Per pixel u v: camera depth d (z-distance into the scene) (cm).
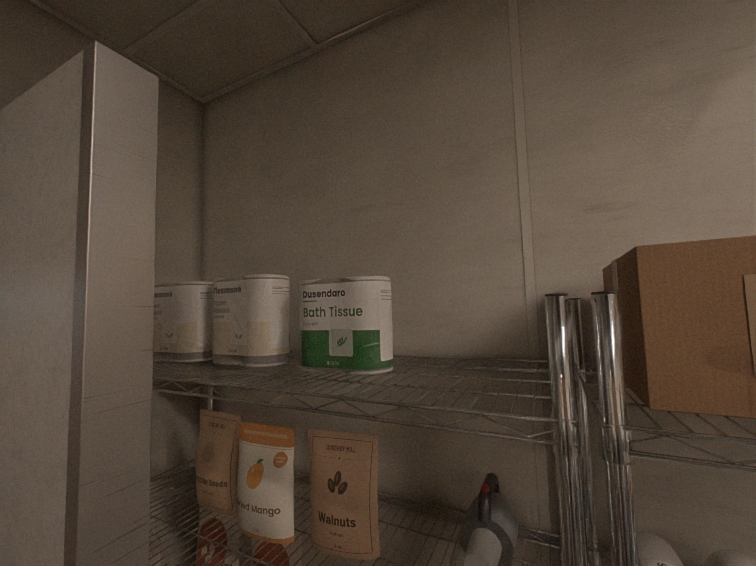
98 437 21.0
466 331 87.5
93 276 21.3
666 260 40.0
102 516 21.0
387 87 102.0
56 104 24.3
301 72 117.7
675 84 70.9
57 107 24.2
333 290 69.9
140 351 23.5
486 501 65.6
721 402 37.2
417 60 98.0
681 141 69.9
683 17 70.9
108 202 22.3
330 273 107.6
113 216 22.5
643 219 72.1
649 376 40.1
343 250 105.9
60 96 24.1
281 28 105.7
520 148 83.8
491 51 88.5
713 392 37.5
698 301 38.5
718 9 68.4
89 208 21.3
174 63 119.0
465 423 86.3
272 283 81.7
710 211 67.3
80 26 102.1
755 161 64.8
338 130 109.3
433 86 95.3
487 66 88.8
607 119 76.0
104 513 21.1
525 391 80.5
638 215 72.5
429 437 90.3
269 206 121.1
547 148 81.2
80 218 21.7
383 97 102.4
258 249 122.4
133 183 23.7
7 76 88.7
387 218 99.6
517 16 85.9
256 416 118.4
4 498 24.7
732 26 67.3
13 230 26.6
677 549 66.8
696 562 65.4
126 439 22.4
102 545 20.9
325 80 112.8
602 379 36.6
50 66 96.8
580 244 77.1
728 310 37.3
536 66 83.4
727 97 67.1
